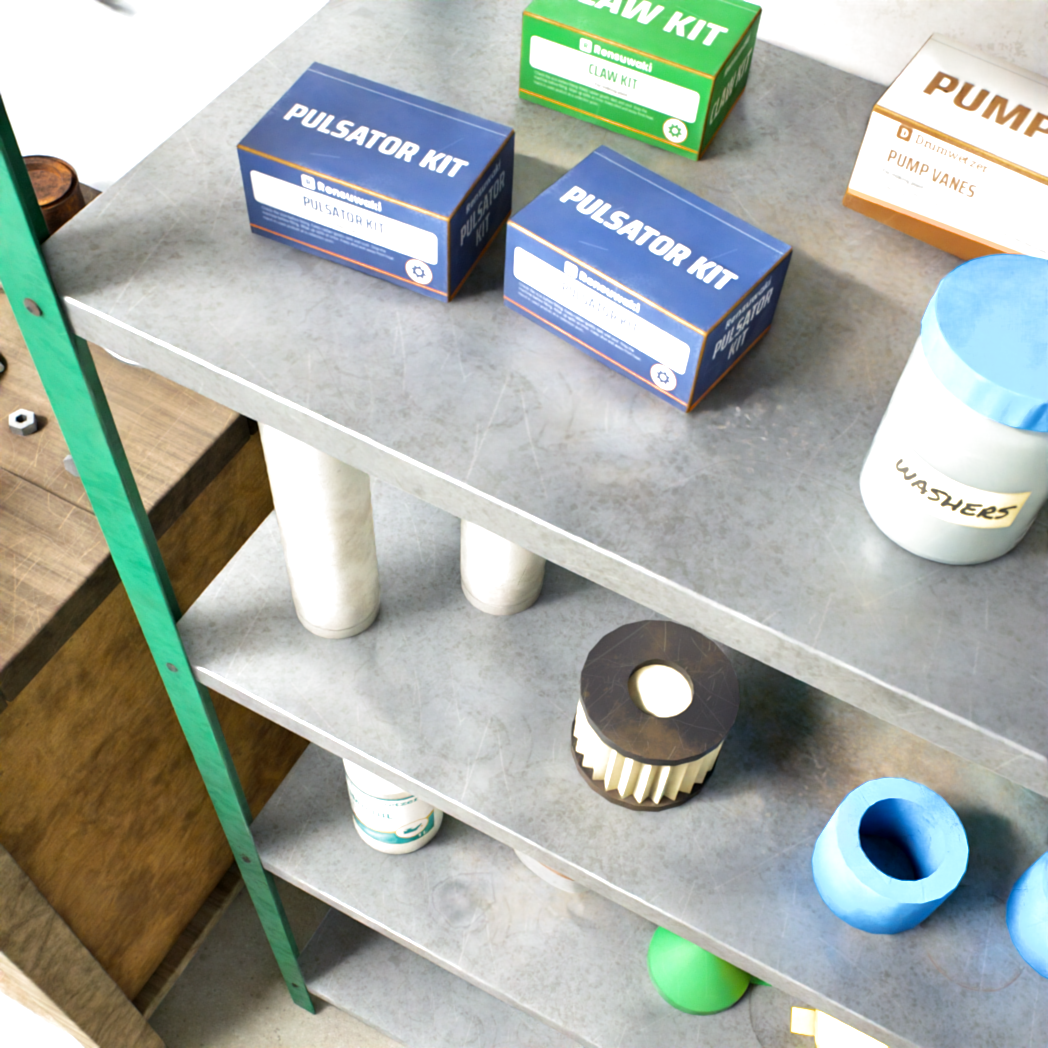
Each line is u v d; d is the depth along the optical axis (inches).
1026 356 17.67
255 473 45.92
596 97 25.77
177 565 43.67
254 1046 63.92
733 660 35.37
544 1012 44.12
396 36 27.47
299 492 29.04
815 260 24.64
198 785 53.88
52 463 38.59
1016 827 33.28
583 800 32.66
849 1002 30.36
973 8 26.13
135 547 29.21
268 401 21.79
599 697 30.73
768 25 28.57
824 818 32.95
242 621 34.73
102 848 48.16
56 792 43.02
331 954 61.63
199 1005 64.79
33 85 42.89
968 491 19.09
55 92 42.61
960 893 32.13
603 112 25.98
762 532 20.88
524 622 35.48
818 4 27.64
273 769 61.39
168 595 33.51
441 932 45.36
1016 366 17.54
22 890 42.00
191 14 36.86
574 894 46.55
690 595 20.15
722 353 21.79
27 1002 57.69
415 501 37.47
